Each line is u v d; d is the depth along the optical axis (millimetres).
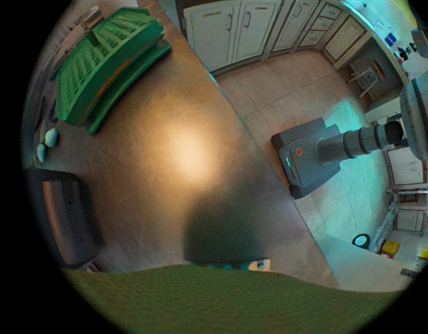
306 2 561
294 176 823
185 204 105
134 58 96
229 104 128
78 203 59
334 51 1253
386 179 1251
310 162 804
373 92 1320
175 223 99
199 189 109
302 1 548
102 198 87
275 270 101
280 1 527
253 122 1057
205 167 114
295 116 1129
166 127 115
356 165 1159
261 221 111
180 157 112
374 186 1169
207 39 646
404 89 199
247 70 1154
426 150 127
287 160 852
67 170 76
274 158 1025
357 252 517
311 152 819
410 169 821
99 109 94
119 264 70
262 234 108
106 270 59
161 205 101
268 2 518
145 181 102
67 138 83
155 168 106
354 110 1320
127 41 72
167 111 118
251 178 118
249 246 104
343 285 354
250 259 101
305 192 872
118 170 98
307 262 106
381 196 1173
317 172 799
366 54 1150
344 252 616
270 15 643
